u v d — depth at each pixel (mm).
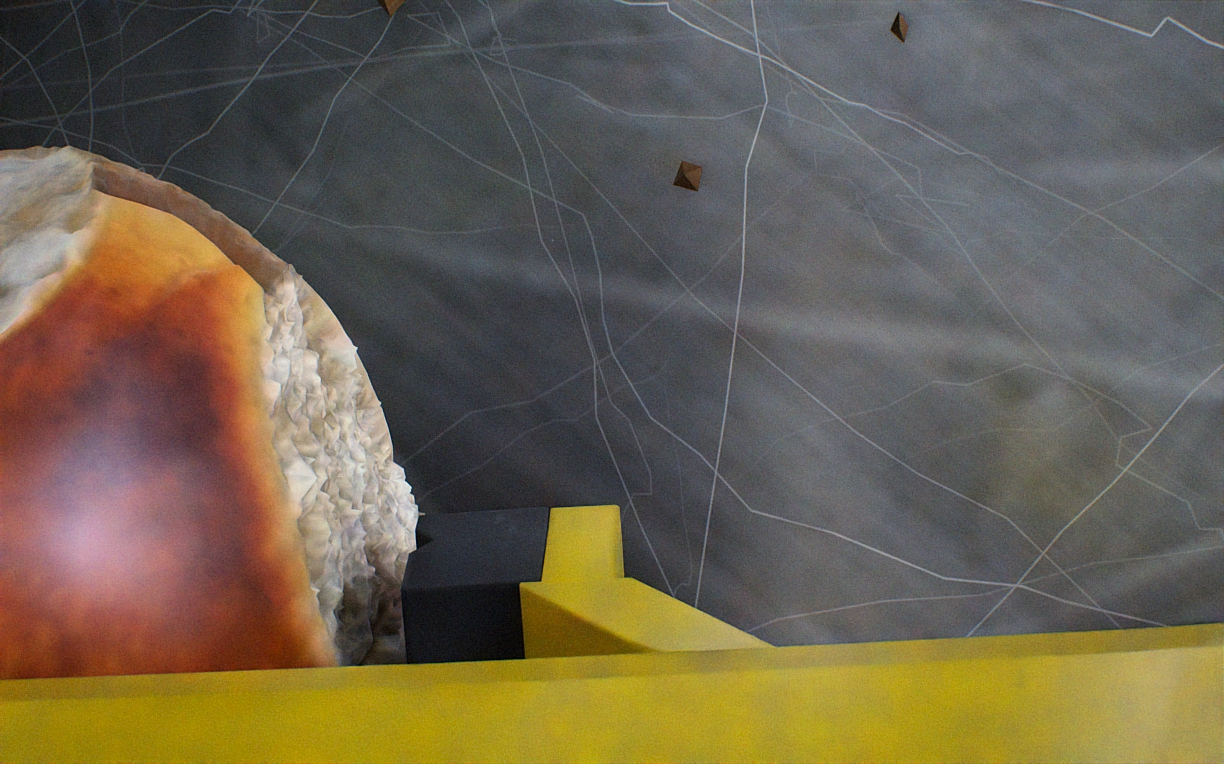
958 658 131
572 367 256
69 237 173
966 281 241
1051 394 238
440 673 135
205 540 168
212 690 134
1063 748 121
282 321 181
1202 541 233
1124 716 124
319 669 137
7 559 162
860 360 245
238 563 169
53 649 162
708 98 249
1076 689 127
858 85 243
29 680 138
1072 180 236
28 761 127
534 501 259
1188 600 234
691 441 252
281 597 171
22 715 132
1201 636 133
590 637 161
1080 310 237
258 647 170
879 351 244
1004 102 238
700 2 249
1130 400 235
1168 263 233
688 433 252
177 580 166
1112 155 235
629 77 252
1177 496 234
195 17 271
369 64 263
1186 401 233
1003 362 240
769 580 250
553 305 257
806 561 248
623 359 254
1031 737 122
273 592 171
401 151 262
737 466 250
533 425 258
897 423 244
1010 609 241
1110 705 125
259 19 268
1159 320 234
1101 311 236
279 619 171
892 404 244
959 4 239
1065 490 238
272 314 179
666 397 253
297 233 267
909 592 244
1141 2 233
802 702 128
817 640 248
